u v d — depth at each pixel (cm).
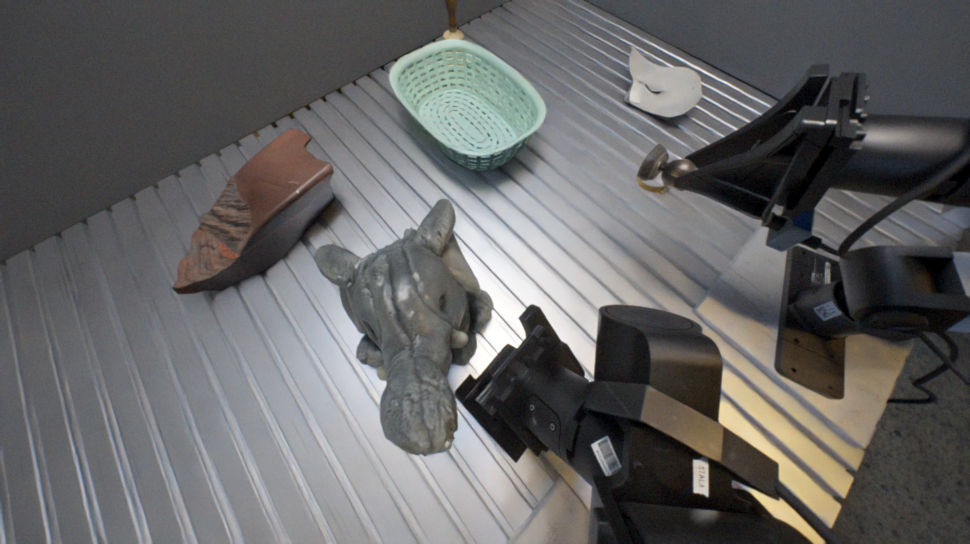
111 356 41.7
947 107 49.1
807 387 38.2
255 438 37.4
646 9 72.5
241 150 59.9
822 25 53.7
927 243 49.7
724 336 42.0
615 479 15.8
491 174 55.6
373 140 59.4
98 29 39.4
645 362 15.9
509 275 46.8
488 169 53.8
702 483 15.2
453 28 64.2
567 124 61.2
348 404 39.0
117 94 44.4
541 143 58.9
